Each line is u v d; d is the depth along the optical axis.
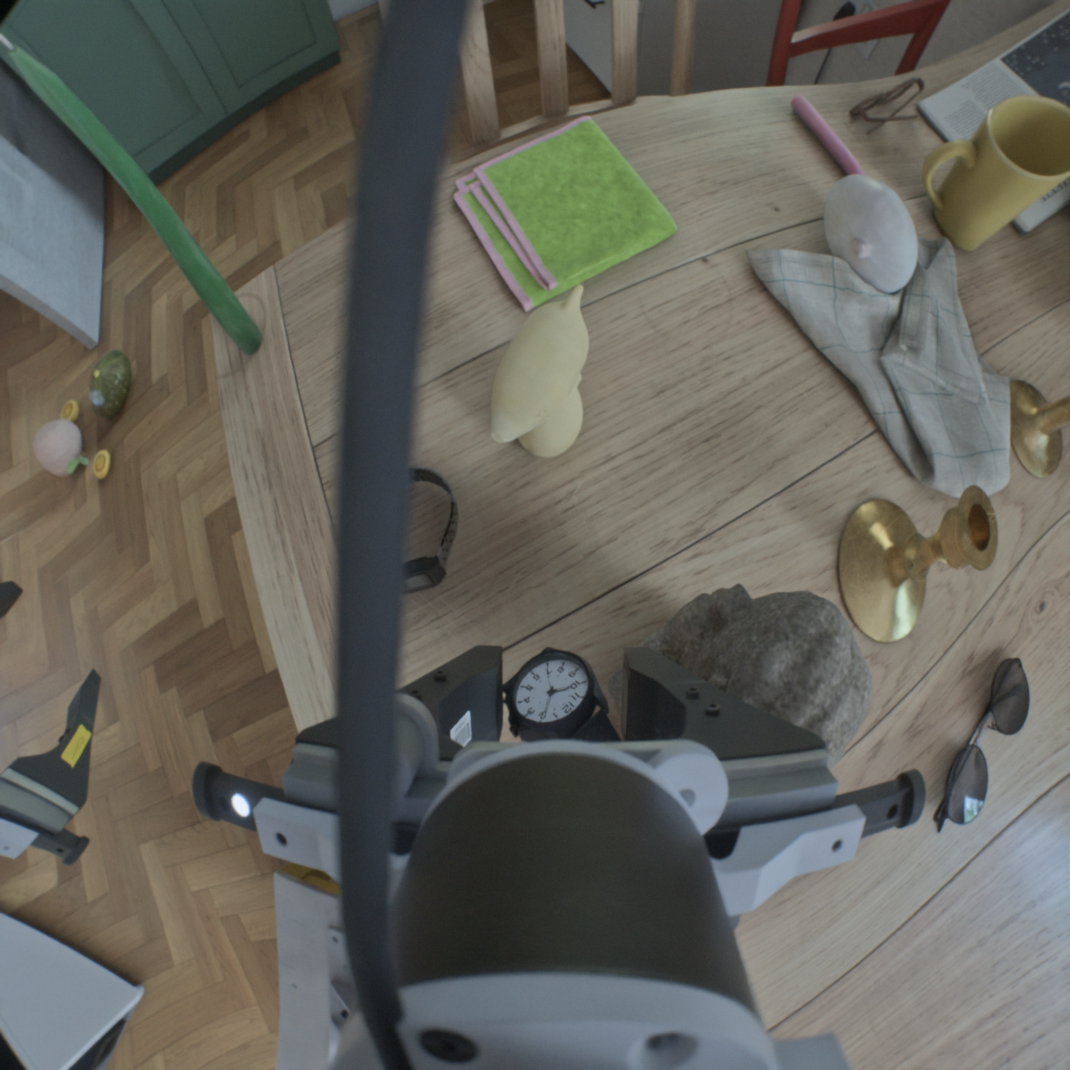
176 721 1.046
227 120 1.375
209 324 1.243
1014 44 0.482
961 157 0.347
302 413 0.378
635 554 0.356
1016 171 0.317
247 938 0.942
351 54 1.466
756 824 0.103
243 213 1.318
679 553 0.356
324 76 1.445
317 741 0.119
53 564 1.120
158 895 0.951
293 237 1.285
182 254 0.262
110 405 1.128
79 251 1.211
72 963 0.879
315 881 0.591
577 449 0.369
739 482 0.364
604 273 0.395
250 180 1.348
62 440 1.069
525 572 0.354
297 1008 0.518
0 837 0.190
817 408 0.374
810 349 0.384
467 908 0.054
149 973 0.912
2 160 1.057
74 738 0.230
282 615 0.349
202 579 1.112
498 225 0.397
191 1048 0.881
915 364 0.366
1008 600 0.343
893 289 0.355
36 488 1.168
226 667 1.074
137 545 1.129
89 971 0.877
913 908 0.297
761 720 0.132
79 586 1.107
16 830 0.195
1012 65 0.462
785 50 0.580
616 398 0.376
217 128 1.375
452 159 0.627
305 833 0.100
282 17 1.150
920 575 0.299
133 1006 0.873
